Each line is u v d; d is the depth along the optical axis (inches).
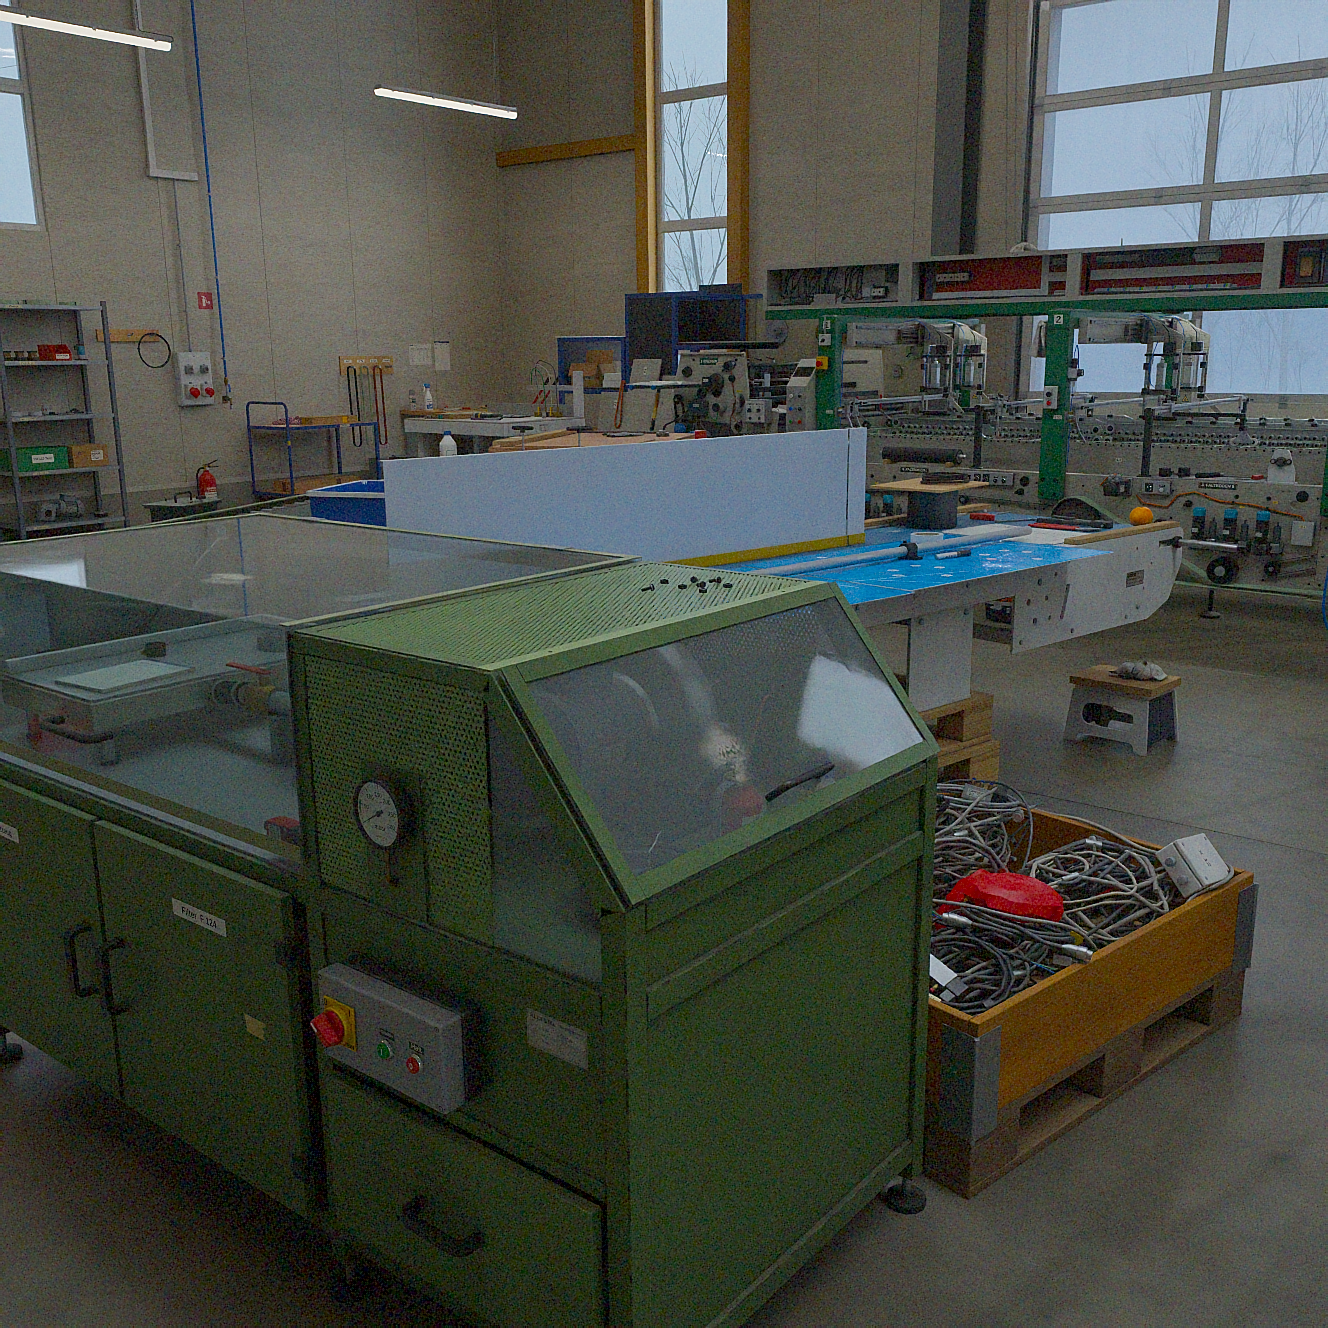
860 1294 83.14
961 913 109.57
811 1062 77.95
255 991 81.60
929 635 150.11
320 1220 83.54
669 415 446.80
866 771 77.82
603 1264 68.00
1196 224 389.09
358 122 504.71
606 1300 68.65
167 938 87.33
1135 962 102.40
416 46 520.64
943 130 426.83
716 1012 69.26
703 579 88.64
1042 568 159.94
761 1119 74.38
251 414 486.26
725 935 68.91
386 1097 76.06
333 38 491.32
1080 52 400.48
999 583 154.62
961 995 94.64
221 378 474.82
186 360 459.80
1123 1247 87.28
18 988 103.85
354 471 525.66
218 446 477.63
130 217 440.92
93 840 91.72
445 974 70.95
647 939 63.66
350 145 503.34
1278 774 181.89
